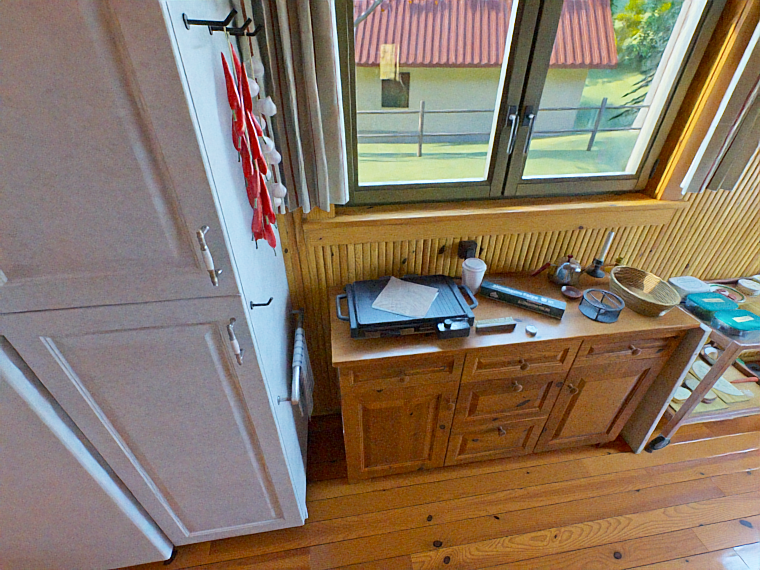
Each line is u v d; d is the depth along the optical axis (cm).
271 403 94.2
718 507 150.4
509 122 121.4
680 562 133.9
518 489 156.4
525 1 103.3
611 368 134.0
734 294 165.9
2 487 92.2
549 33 108.8
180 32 51.3
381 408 126.5
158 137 54.6
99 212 59.7
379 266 142.8
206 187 59.9
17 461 87.5
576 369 131.0
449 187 132.4
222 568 131.7
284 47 86.7
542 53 111.6
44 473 91.6
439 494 154.5
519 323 123.8
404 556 135.1
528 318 126.2
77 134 52.9
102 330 72.7
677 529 143.3
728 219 156.9
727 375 186.3
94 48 47.7
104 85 50.1
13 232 59.4
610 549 137.3
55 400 84.3
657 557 135.2
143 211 60.7
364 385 117.9
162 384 83.7
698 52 118.7
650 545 138.5
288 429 116.6
